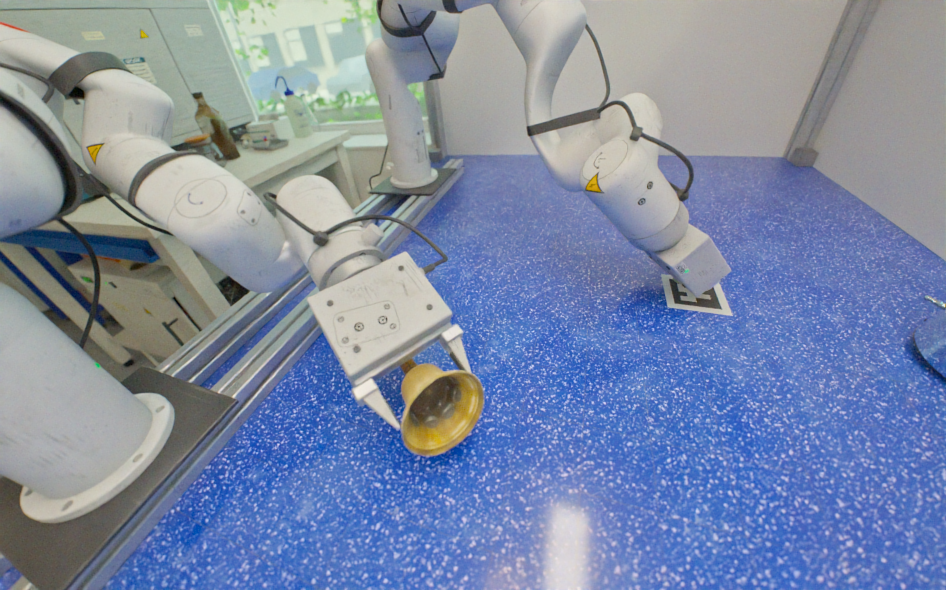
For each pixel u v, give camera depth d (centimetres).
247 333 48.9
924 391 32.2
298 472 32.7
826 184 71.6
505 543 26.4
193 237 27.3
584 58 88.6
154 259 80.1
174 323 113.6
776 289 46.7
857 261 49.7
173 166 29.3
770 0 70.9
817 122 77.5
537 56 38.1
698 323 43.2
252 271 32.8
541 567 25.0
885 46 61.2
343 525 28.5
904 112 56.4
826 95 74.7
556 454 31.8
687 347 40.3
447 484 30.6
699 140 91.1
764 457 29.4
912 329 38.5
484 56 95.9
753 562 23.7
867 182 63.3
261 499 30.8
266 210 32.4
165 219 27.3
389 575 25.4
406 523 28.3
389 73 67.5
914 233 52.8
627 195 34.2
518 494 29.3
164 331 121.1
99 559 26.0
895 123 58.1
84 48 85.3
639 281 51.4
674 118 90.0
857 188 65.7
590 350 41.5
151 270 104.3
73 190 25.0
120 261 109.0
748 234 58.8
